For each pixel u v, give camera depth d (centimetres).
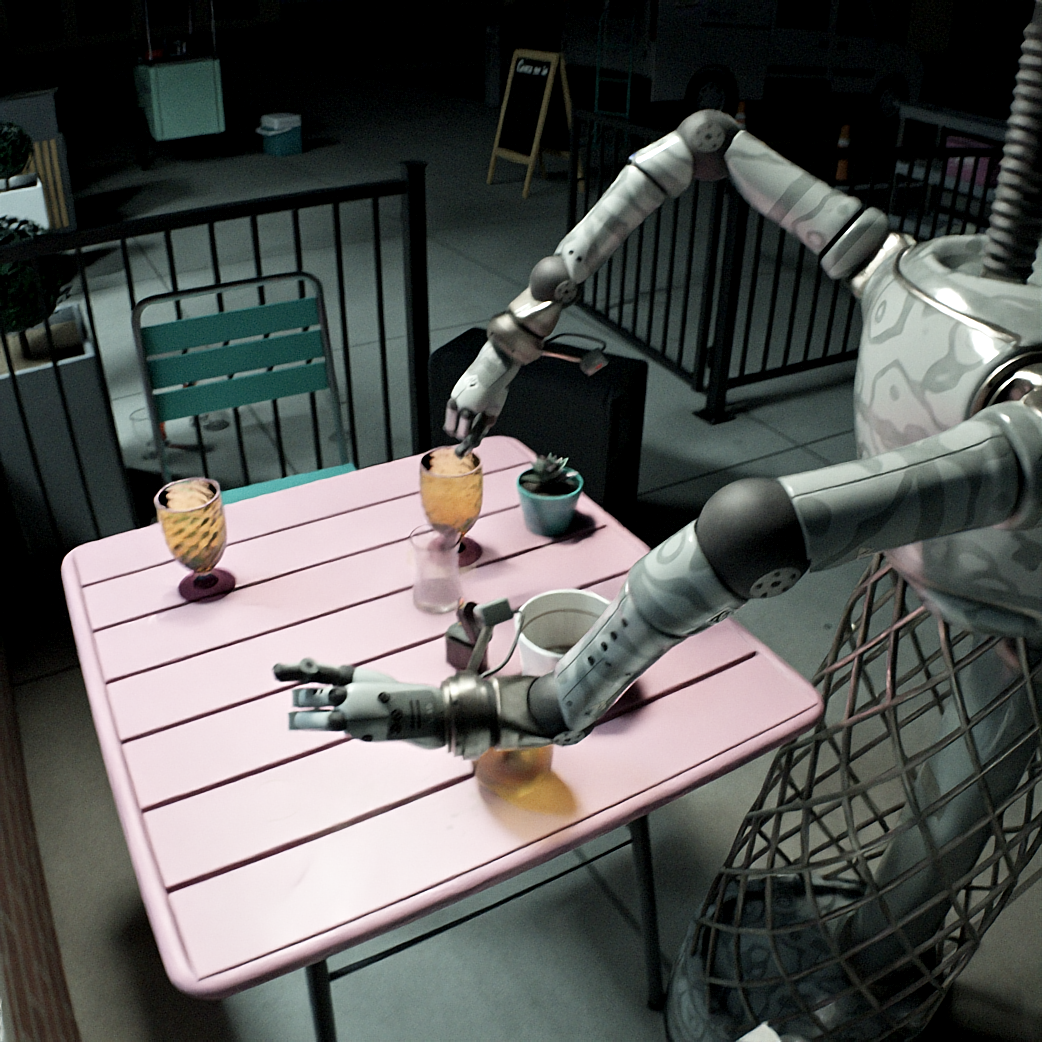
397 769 85.0
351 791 82.5
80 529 234.6
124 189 651.3
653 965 127.7
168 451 288.1
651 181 87.6
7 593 222.0
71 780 170.7
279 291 424.8
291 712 63.0
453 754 64.4
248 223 540.5
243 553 114.6
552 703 64.7
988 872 155.3
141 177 689.6
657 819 168.5
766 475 280.3
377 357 354.3
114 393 327.0
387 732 62.2
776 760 109.2
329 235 511.4
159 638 100.0
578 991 137.9
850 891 133.3
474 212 557.5
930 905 92.6
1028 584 69.8
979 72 1168.3
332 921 70.6
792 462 287.8
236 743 87.0
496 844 77.9
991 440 51.4
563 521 117.8
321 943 69.2
